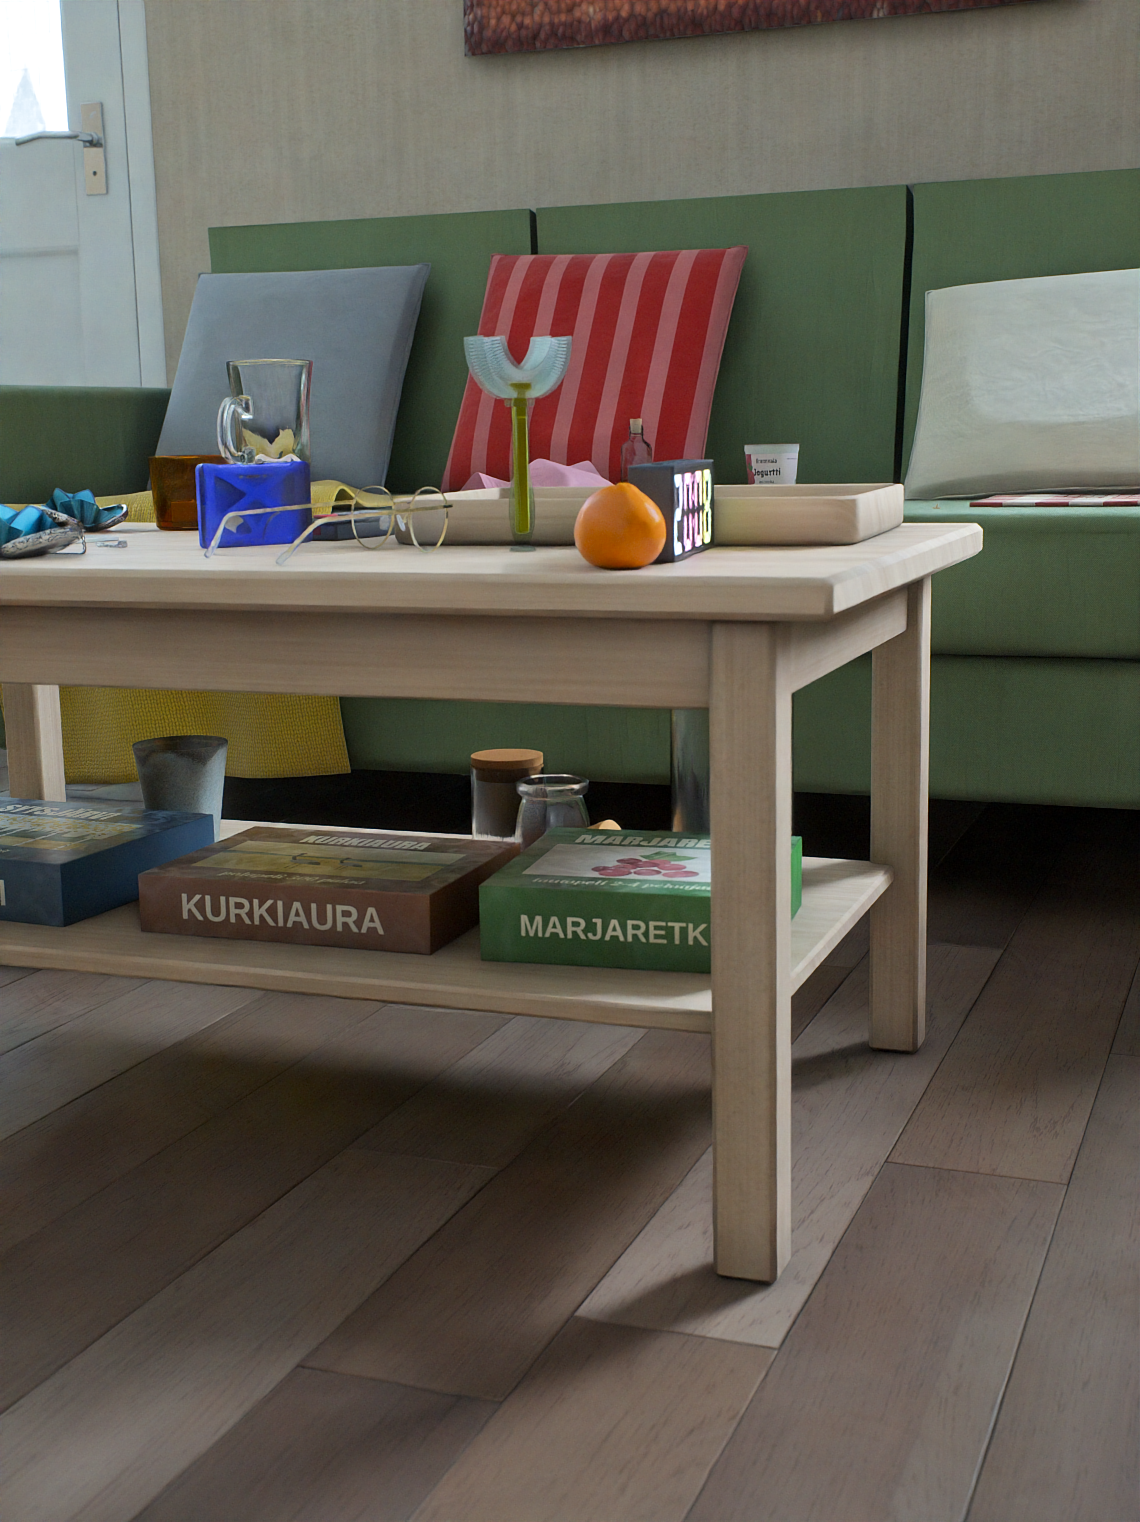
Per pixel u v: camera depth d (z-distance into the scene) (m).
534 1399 1.083
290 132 3.112
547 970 1.333
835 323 2.574
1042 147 2.705
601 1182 1.385
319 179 3.107
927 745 1.630
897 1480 0.995
